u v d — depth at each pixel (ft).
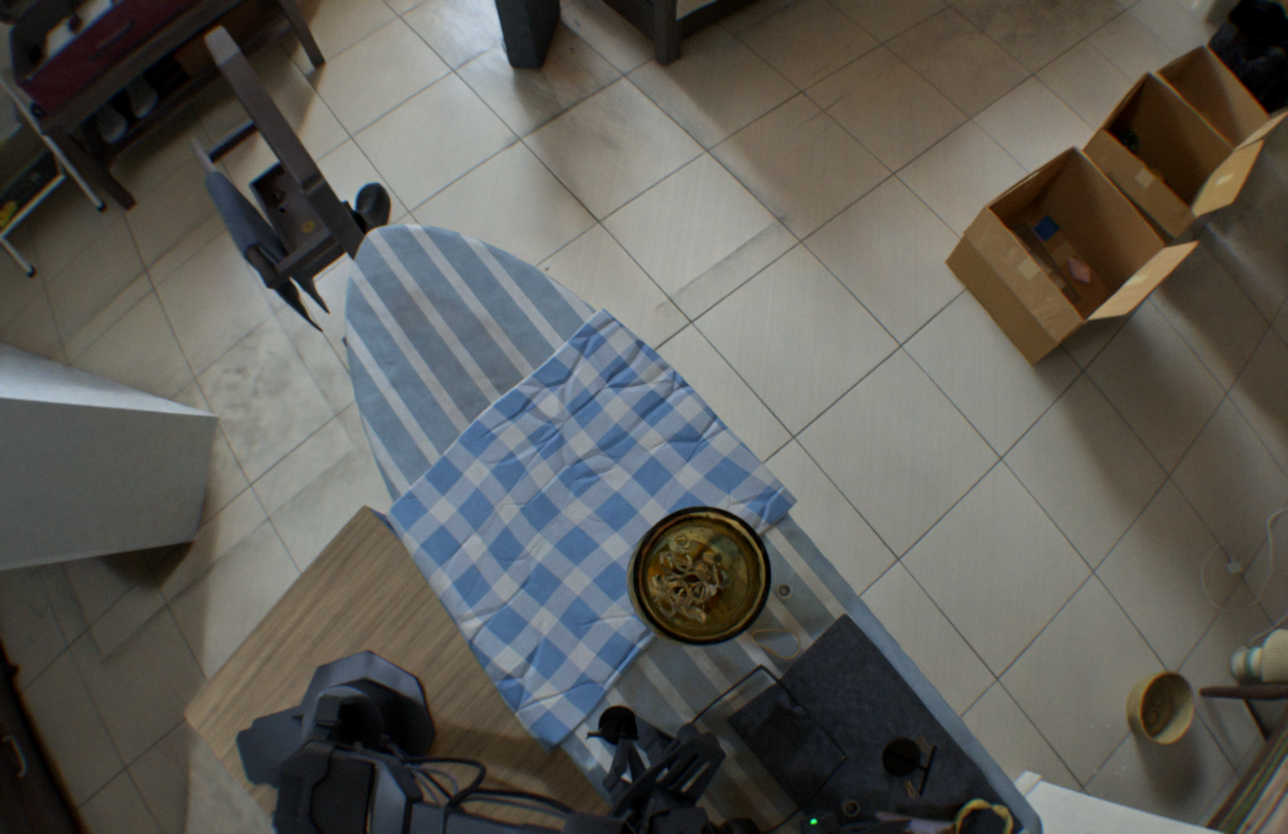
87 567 5.611
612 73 7.024
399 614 3.263
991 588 5.487
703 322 6.184
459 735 3.100
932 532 5.634
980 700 5.231
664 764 1.949
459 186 6.645
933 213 6.496
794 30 7.199
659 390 2.884
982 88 6.979
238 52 2.768
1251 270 6.348
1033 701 5.207
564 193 6.593
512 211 6.546
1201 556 5.486
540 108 6.902
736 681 2.564
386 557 3.341
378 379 2.924
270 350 6.193
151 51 5.538
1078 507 5.658
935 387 5.989
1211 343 6.092
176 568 5.617
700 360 6.085
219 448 5.930
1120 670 5.239
